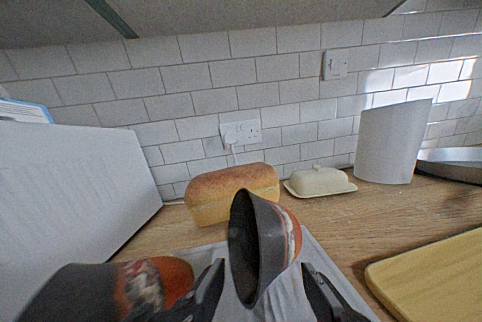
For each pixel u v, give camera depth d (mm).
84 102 324
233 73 345
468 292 108
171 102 347
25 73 295
